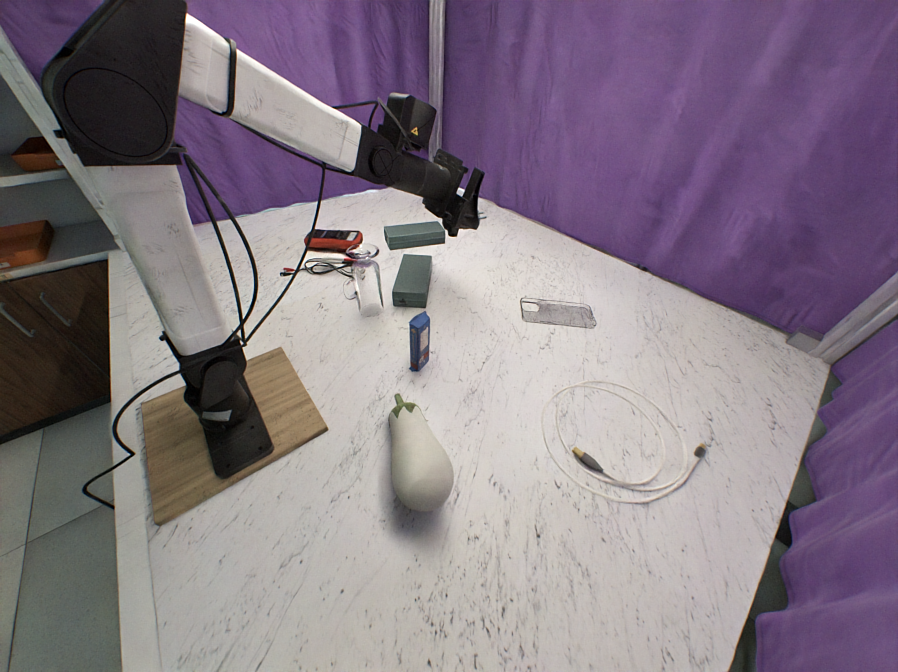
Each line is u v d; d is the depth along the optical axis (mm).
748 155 631
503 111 1028
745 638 824
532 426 484
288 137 325
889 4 446
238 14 777
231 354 382
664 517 394
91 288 999
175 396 479
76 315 1012
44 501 987
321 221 1013
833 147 537
